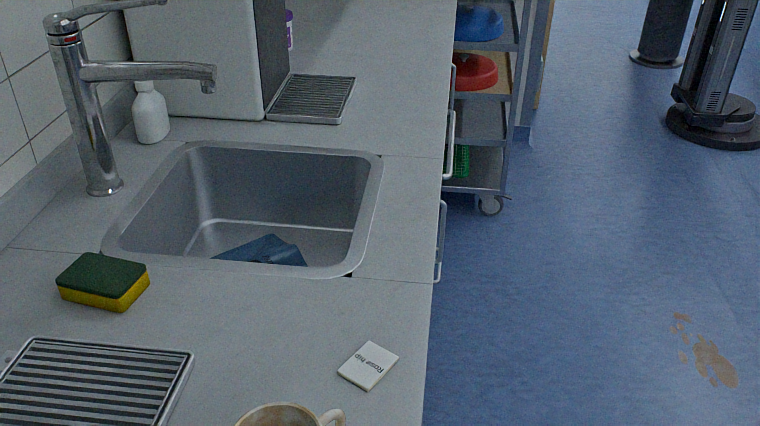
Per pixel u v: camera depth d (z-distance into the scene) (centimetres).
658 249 241.7
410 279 86.8
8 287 84.7
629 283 225.4
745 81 375.3
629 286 224.1
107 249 91.4
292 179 118.3
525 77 289.3
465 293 220.3
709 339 203.4
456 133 245.3
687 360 195.7
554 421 177.1
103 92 116.4
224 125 123.8
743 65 396.0
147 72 91.1
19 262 89.0
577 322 209.2
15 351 75.1
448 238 246.1
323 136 120.5
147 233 102.4
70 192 103.7
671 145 309.7
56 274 86.9
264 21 119.8
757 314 213.1
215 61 118.5
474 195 271.3
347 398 70.2
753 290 223.0
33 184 96.8
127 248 96.4
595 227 253.1
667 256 238.3
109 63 91.9
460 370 191.9
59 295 83.5
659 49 387.1
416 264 89.5
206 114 125.0
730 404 182.5
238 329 78.7
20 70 93.6
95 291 79.6
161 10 114.3
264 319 80.2
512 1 259.5
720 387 187.5
